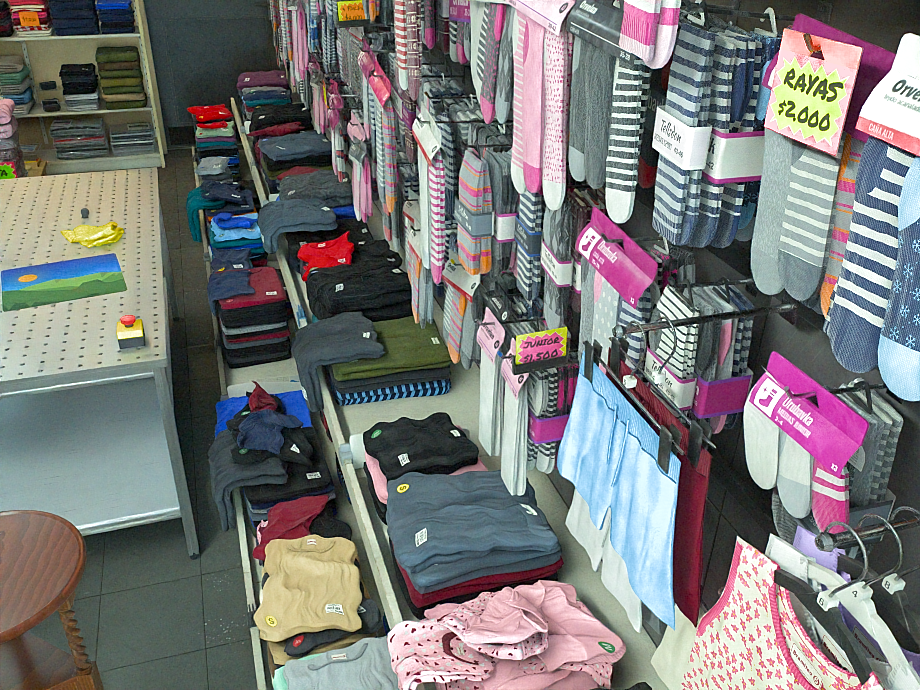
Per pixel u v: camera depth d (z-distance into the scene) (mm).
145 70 6083
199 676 2315
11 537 1370
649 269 1189
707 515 1409
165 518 2587
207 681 2305
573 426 1243
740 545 865
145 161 6106
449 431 2045
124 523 2558
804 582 778
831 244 853
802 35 801
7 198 3376
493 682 1480
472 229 1672
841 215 830
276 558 1876
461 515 1746
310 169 3742
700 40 929
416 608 1704
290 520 2140
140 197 3411
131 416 2996
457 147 2014
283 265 3089
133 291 2668
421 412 2366
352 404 2391
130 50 5784
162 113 6387
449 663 1490
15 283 2703
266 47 6377
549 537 1692
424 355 2395
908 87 643
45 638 2419
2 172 3964
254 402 2604
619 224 1569
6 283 2701
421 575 1661
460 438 2012
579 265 1480
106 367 2272
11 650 1449
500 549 1711
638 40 912
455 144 1968
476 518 1738
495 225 1697
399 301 2626
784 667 819
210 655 2377
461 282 1958
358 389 2368
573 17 1157
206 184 4117
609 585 1488
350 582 1801
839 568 828
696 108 952
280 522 2128
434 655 1502
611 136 1126
